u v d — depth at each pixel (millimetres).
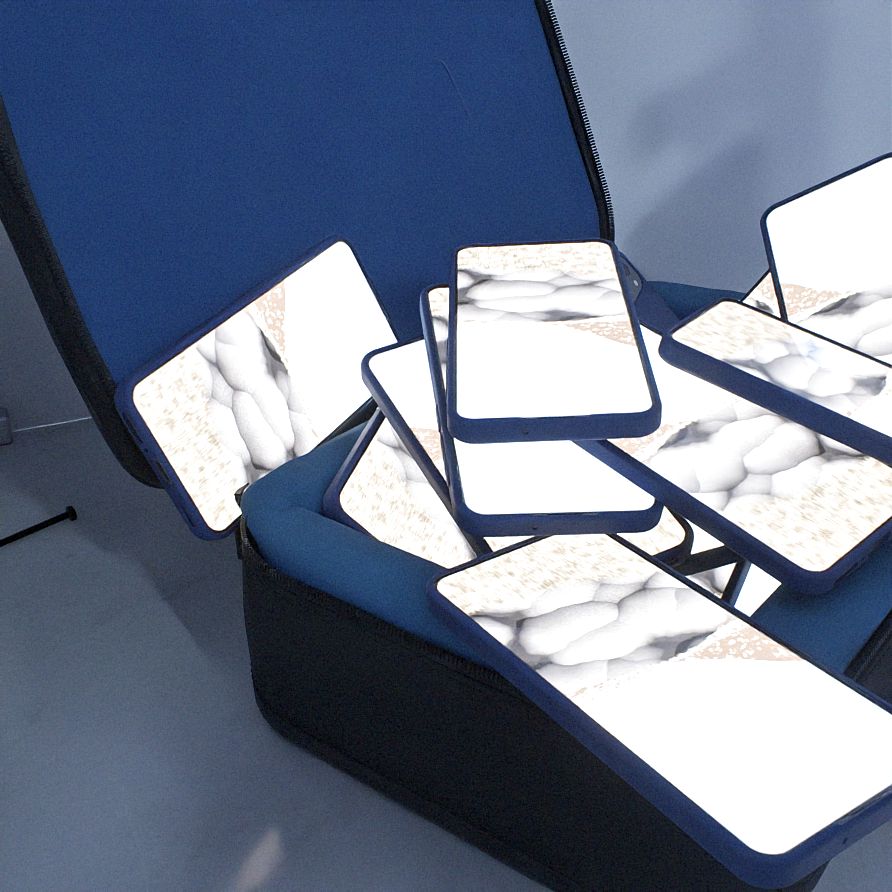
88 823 412
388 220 550
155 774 434
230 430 451
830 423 395
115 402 420
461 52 602
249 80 497
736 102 810
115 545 585
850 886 379
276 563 412
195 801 421
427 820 410
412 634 370
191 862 395
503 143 620
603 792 340
